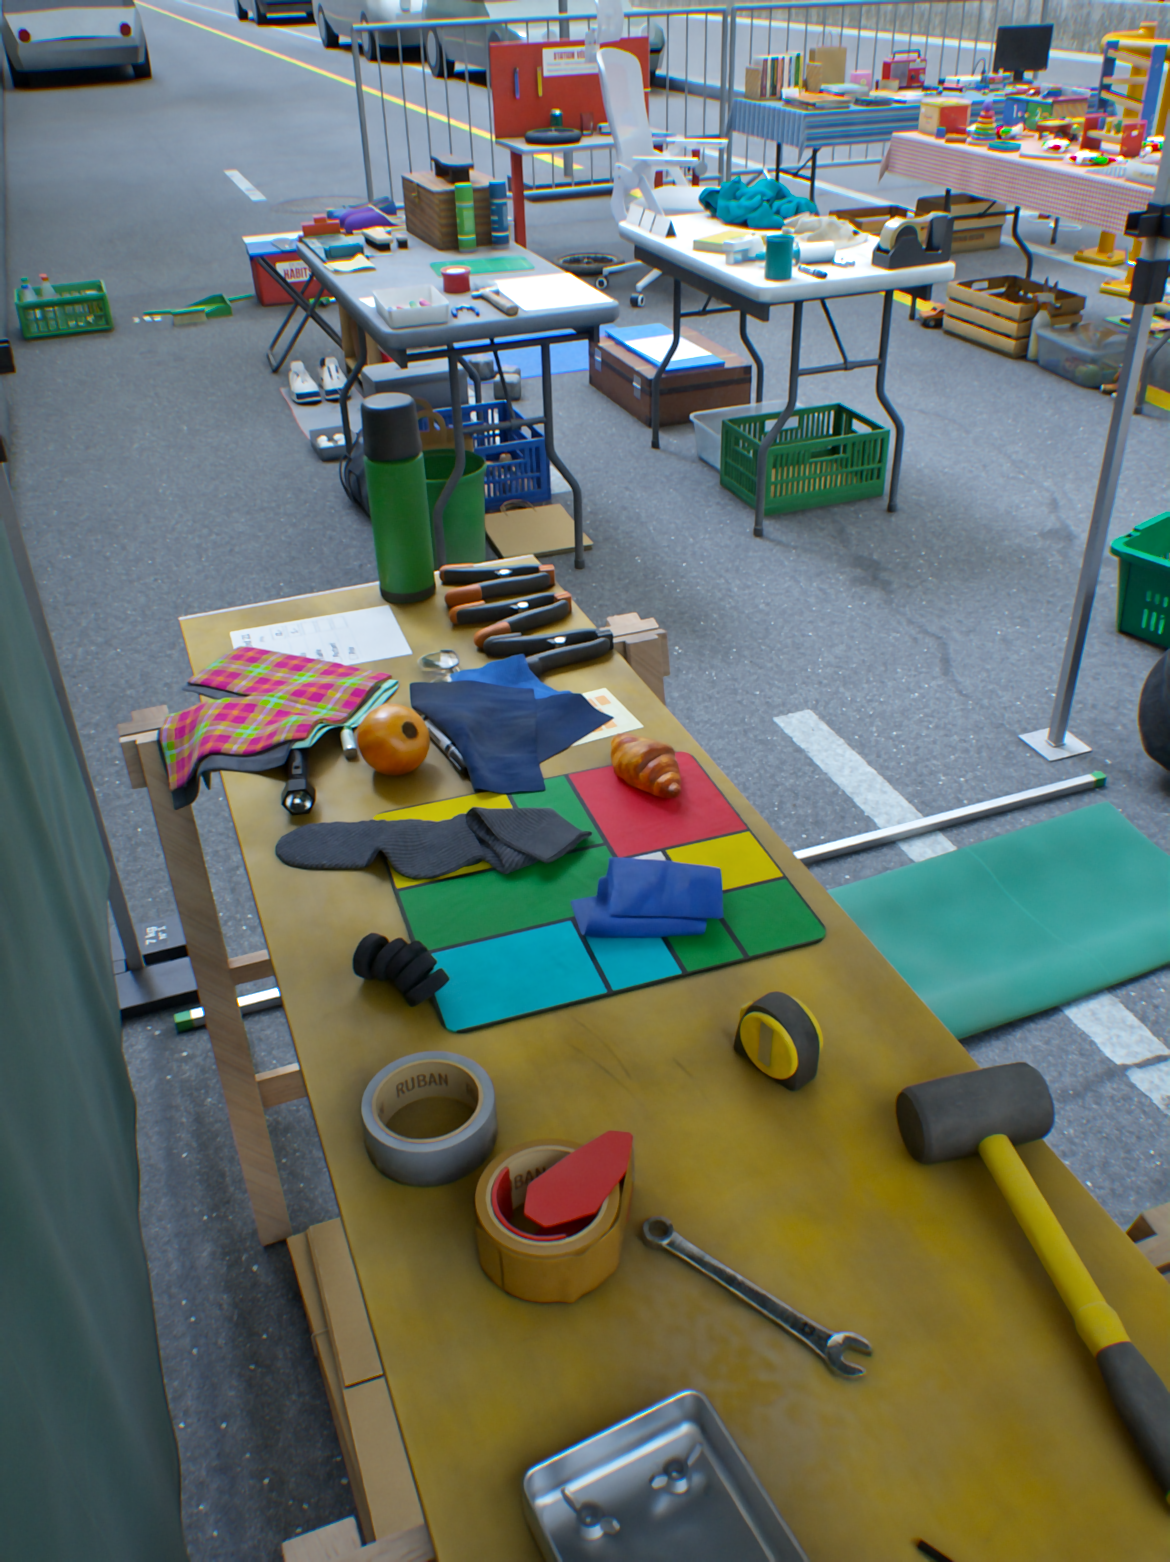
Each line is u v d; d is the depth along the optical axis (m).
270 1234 1.768
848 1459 0.758
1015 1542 0.716
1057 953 2.206
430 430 3.708
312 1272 1.688
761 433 4.067
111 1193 1.180
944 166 5.167
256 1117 1.704
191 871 1.568
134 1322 1.158
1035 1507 0.731
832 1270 0.865
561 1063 1.030
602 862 1.243
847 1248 0.879
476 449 3.865
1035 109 5.356
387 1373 0.811
